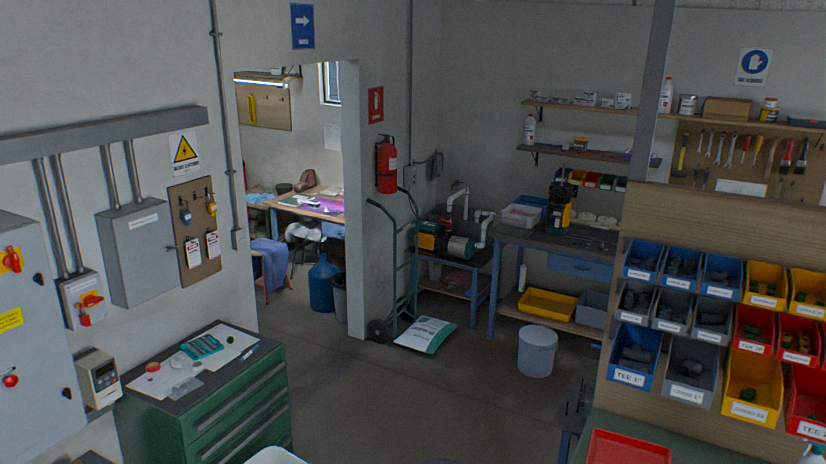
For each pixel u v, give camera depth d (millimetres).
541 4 4093
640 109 1849
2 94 1852
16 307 1752
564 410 2528
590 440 2017
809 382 1835
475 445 3306
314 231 5071
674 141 3955
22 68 1890
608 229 4162
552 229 4019
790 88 3544
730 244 1838
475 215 4544
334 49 3355
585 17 3980
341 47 3412
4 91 1855
